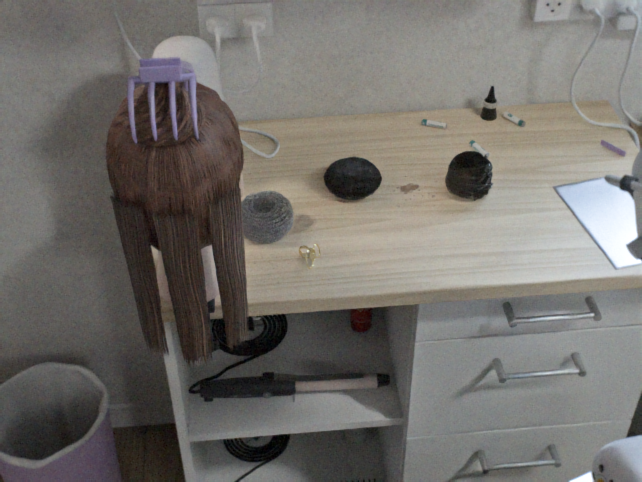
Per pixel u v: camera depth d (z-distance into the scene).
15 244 1.735
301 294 1.273
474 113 1.610
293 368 1.674
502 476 1.688
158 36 1.484
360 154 1.521
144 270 1.114
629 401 1.577
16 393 1.852
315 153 1.524
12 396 1.845
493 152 1.522
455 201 1.425
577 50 1.573
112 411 2.054
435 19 1.510
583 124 1.581
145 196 1.036
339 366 1.676
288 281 1.293
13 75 1.506
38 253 1.755
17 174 1.633
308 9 1.478
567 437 1.628
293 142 1.548
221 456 1.927
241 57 1.523
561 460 1.672
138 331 1.915
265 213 1.336
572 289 1.303
